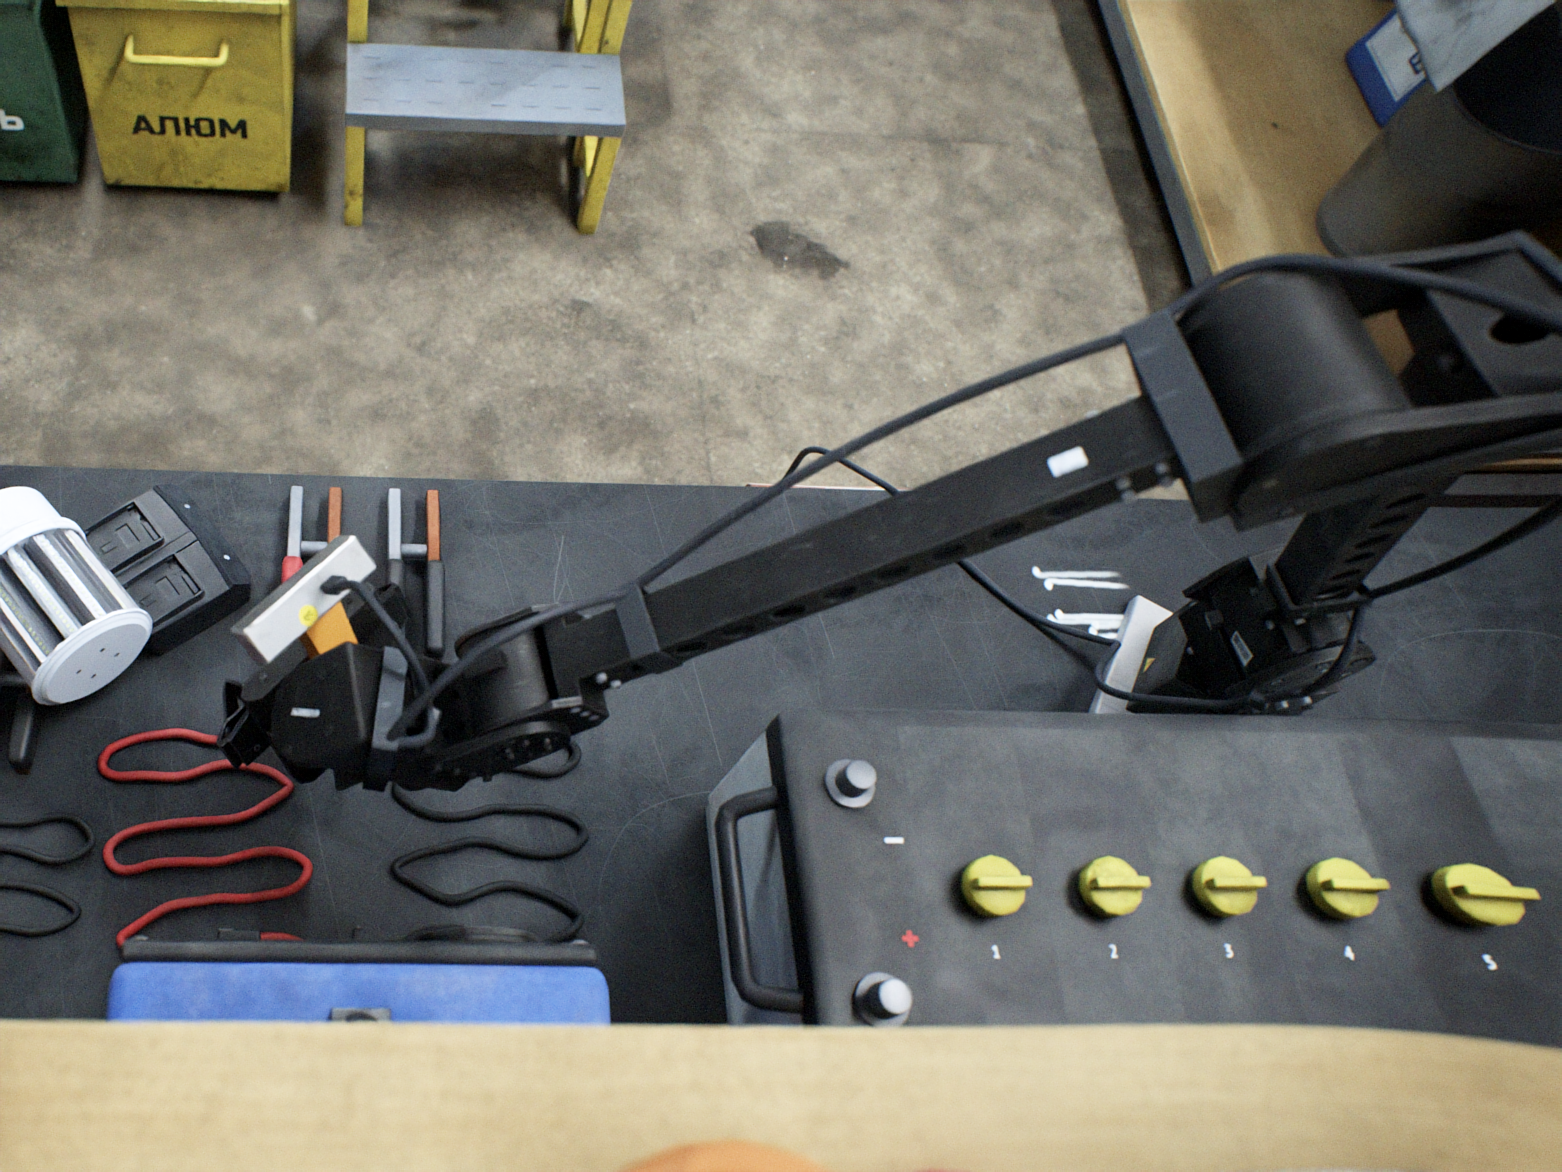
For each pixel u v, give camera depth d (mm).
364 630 829
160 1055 415
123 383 2026
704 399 2072
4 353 2037
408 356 2078
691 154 2293
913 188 2288
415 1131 409
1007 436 2072
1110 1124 420
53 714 952
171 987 692
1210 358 537
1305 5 2251
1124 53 2240
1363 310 563
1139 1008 710
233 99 1983
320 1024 422
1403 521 670
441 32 2388
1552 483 1865
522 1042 422
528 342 2102
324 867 915
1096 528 1069
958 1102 421
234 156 2091
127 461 1966
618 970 896
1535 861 760
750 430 2051
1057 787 763
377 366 2066
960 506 595
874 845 742
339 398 2036
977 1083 424
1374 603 1054
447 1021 693
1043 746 773
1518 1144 427
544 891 909
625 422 2045
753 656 1003
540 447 2017
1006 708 996
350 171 2070
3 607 881
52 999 868
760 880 806
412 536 1032
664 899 918
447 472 1989
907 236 2239
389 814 933
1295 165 2092
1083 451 570
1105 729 780
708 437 2041
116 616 877
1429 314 546
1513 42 1893
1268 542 1073
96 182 2194
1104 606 1038
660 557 1036
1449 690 1023
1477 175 1800
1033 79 2426
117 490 1035
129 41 1865
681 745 968
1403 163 1863
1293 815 763
